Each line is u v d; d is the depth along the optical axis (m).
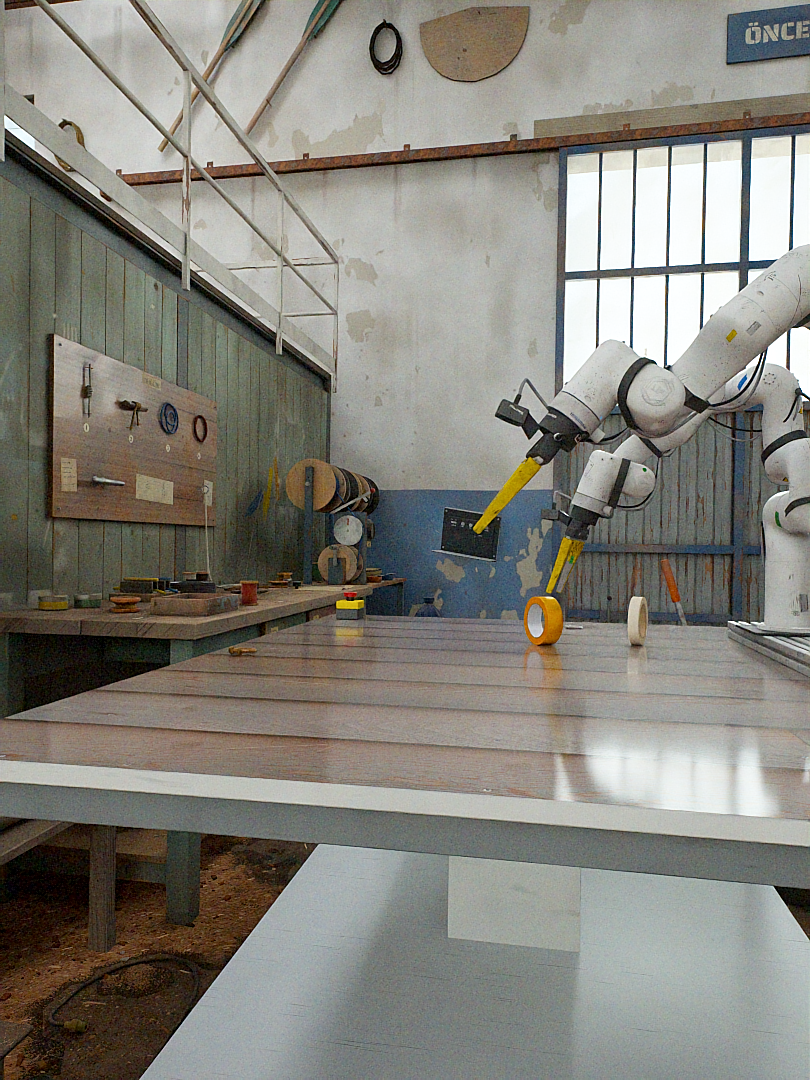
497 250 5.775
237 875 2.450
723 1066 1.257
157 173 6.209
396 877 1.936
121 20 6.381
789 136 5.297
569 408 1.059
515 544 5.754
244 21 6.109
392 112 5.931
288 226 6.101
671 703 1.109
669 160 5.446
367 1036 1.315
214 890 2.324
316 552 5.428
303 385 5.099
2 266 2.354
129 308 3.041
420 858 2.054
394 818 0.715
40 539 2.542
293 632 1.909
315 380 5.491
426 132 5.879
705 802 0.680
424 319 5.887
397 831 0.714
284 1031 1.325
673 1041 1.317
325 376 5.587
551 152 5.694
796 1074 1.243
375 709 1.037
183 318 3.472
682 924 1.722
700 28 5.488
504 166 5.763
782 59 5.382
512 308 5.754
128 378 3.004
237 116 6.183
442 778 0.736
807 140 5.401
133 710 1.011
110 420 2.888
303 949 1.590
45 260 2.549
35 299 2.503
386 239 5.944
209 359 3.735
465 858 1.637
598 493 1.666
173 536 3.412
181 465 3.432
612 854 0.679
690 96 5.501
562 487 5.630
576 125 5.653
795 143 5.285
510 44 5.736
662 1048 1.298
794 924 1.733
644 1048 1.297
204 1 6.235
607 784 0.726
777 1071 1.249
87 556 2.795
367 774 0.745
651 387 1.021
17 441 2.427
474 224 5.809
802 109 5.352
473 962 1.550
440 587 5.868
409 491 5.914
